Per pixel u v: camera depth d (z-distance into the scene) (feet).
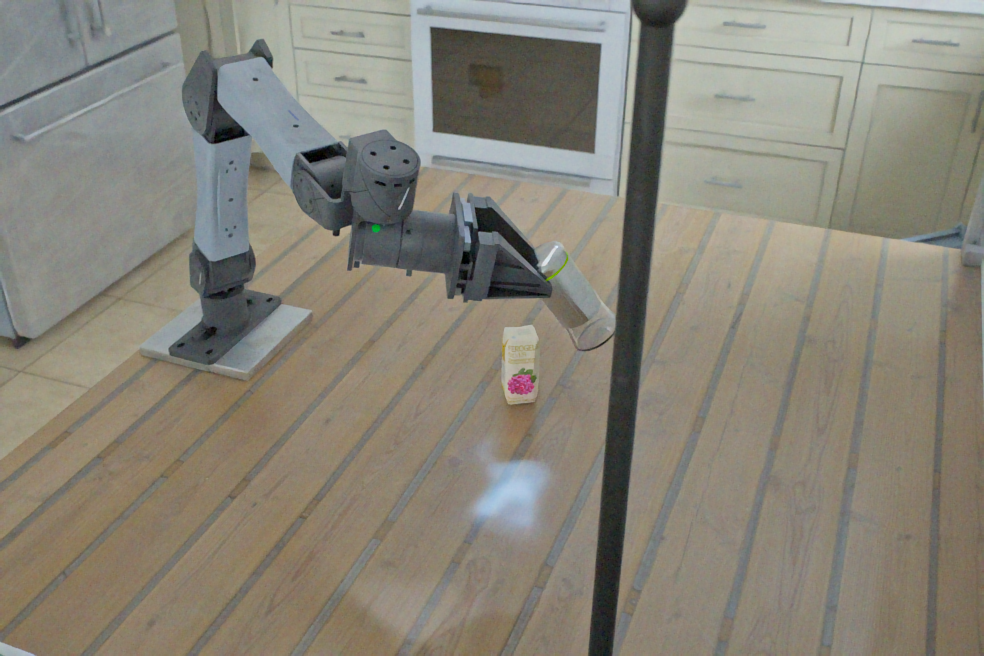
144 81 10.393
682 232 5.876
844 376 4.629
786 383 4.586
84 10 9.695
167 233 11.562
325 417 4.400
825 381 4.597
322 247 5.755
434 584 3.569
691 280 5.396
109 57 10.311
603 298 5.244
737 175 11.352
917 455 4.147
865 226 11.111
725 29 10.615
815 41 10.351
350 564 3.655
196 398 4.528
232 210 4.385
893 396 4.495
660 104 1.721
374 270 5.520
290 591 3.547
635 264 1.880
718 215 6.062
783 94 10.729
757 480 4.024
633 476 4.051
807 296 5.243
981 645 3.321
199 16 12.886
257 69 3.810
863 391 4.529
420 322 5.059
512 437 4.271
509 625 3.409
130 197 10.841
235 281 4.693
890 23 10.014
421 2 11.490
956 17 9.755
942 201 10.668
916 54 10.045
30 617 3.457
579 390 4.554
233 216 4.412
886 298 5.219
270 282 5.417
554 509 3.892
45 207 9.709
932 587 3.537
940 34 9.901
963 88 10.043
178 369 4.724
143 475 4.083
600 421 4.359
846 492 3.960
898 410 4.407
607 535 2.240
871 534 3.762
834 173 10.923
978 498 3.924
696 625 3.402
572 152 11.730
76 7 9.346
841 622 3.408
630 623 3.412
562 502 3.925
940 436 4.251
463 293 3.418
